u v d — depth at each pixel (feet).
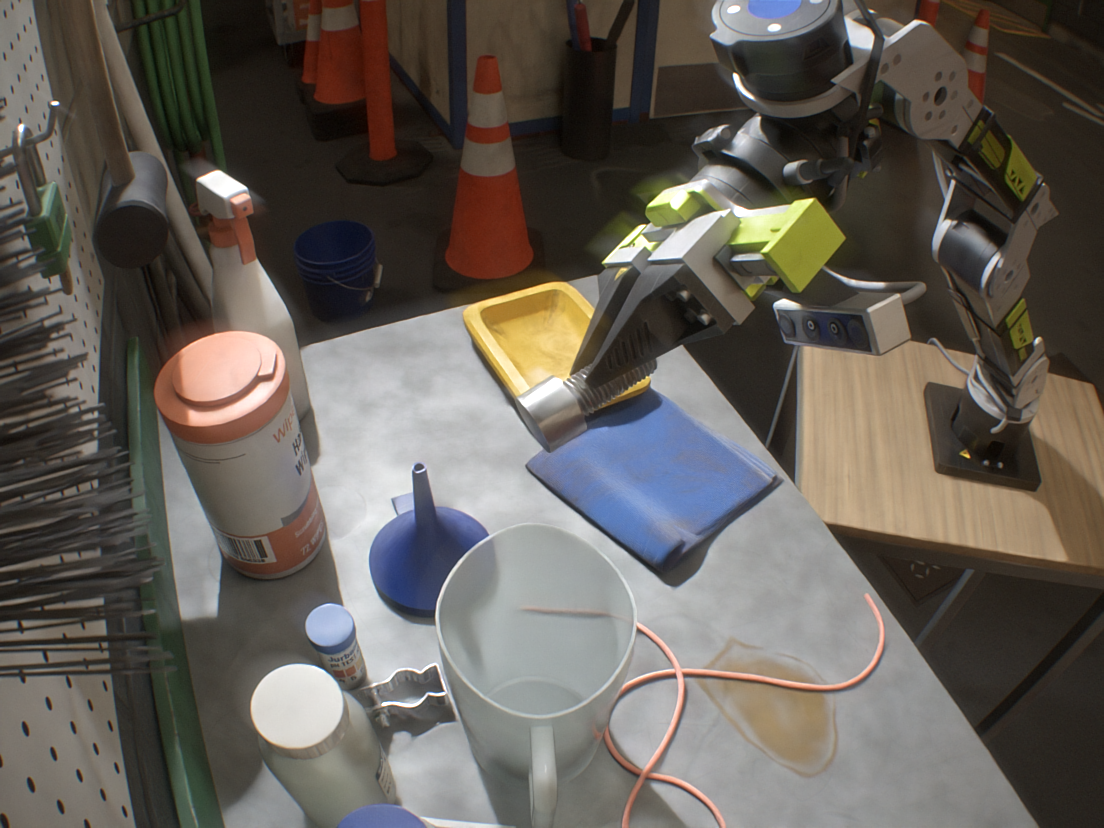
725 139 1.200
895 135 11.801
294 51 13.793
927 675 2.011
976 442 2.704
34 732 0.832
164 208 1.724
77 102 2.301
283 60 13.430
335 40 10.024
